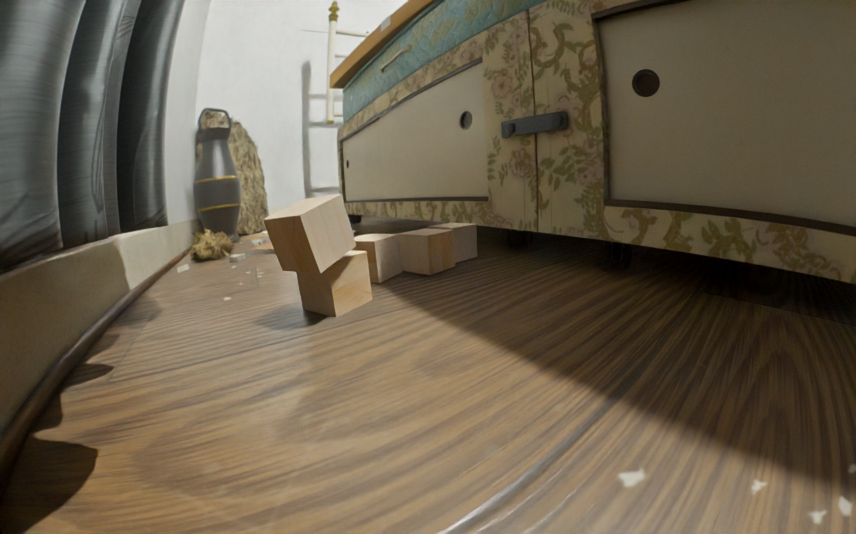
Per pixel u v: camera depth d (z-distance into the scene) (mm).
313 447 111
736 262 373
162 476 70
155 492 60
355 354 194
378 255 347
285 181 1283
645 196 295
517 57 369
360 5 1281
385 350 200
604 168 318
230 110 1037
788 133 162
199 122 674
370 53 713
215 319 243
